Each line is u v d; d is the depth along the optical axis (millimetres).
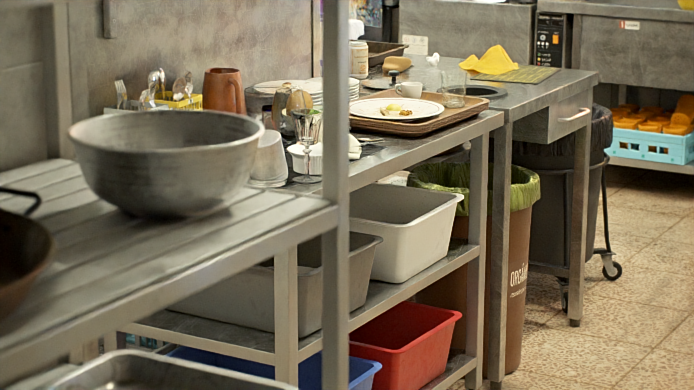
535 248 5107
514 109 4179
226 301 3507
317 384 3827
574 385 4441
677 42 6318
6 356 1388
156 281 1602
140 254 1682
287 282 3273
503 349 4376
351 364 3771
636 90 7250
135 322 3538
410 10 6917
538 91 4405
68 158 2152
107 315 1515
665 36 6339
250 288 3452
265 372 3902
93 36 3471
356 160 3536
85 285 1581
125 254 1682
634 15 6370
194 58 3837
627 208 6402
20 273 1591
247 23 4031
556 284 5380
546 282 5402
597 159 5108
